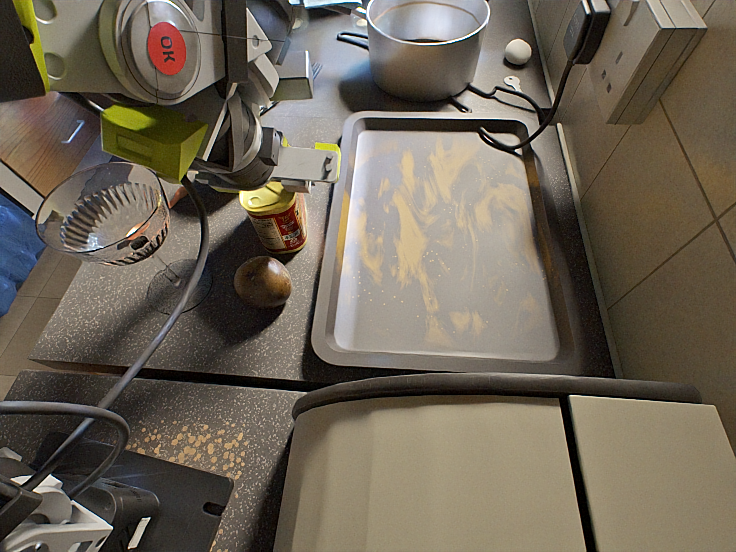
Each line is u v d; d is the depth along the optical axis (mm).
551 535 162
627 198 377
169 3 163
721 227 265
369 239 454
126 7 150
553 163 516
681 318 296
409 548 174
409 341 387
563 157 519
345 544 192
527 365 355
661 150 332
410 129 551
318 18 730
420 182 499
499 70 628
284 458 338
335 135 557
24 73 132
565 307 385
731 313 253
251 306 399
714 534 158
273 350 390
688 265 292
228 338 398
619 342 375
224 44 199
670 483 167
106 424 357
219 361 385
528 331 389
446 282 421
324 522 206
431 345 384
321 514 211
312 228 470
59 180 1543
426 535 173
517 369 353
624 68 337
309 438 250
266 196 392
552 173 506
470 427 190
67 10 142
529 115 568
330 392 242
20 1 126
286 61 321
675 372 299
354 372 376
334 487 212
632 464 171
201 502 313
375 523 187
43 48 139
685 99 308
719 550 155
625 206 379
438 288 417
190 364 385
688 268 292
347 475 209
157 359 388
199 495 316
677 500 164
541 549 160
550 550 160
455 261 435
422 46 513
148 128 203
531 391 190
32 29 132
